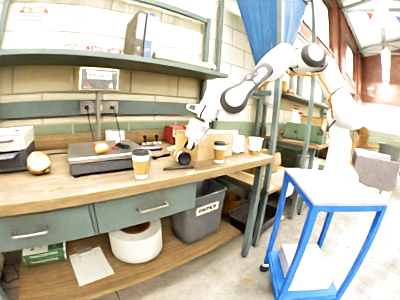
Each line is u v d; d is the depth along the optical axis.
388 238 1.394
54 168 0.678
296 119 3.057
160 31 1.311
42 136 0.918
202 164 0.924
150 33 0.979
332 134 0.791
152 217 0.727
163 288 1.030
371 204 0.606
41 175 0.588
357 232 1.598
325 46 3.827
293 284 0.805
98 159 0.654
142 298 0.927
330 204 0.630
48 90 0.924
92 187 0.562
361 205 0.613
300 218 1.962
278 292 0.821
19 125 0.842
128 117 1.320
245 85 0.658
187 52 1.505
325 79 0.712
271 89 1.630
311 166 1.898
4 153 0.527
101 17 1.010
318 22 3.809
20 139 0.565
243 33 1.878
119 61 0.957
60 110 0.977
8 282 0.662
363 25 5.410
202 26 1.536
